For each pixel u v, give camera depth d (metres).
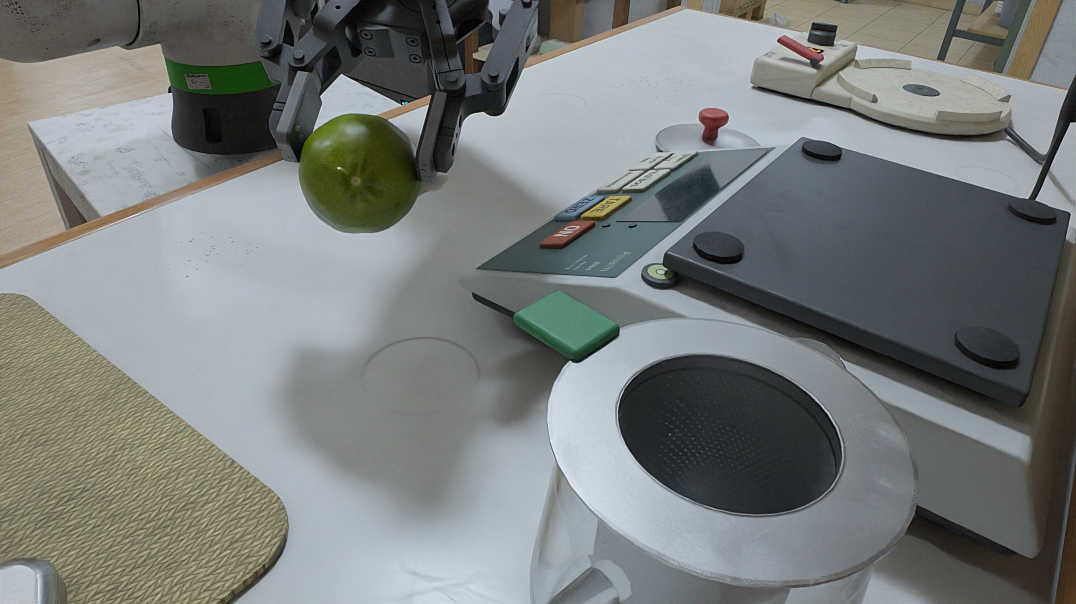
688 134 0.639
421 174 0.326
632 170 0.514
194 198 0.530
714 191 0.432
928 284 0.324
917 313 0.305
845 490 0.180
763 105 0.746
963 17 5.149
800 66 0.751
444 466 0.331
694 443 0.245
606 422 0.196
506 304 0.392
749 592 0.191
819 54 0.754
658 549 0.164
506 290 0.387
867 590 0.287
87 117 0.869
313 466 0.327
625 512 0.172
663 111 0.718
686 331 0.231
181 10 0.688
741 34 0.974
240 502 0.304
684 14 1.051
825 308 0.305
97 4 0.630
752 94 0.773
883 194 0.399
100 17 0.639
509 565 0.290
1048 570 0.297
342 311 0.424
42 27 0.610
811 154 0.437
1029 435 0.269
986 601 0.284
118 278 0.442
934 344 0.288
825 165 0.427
